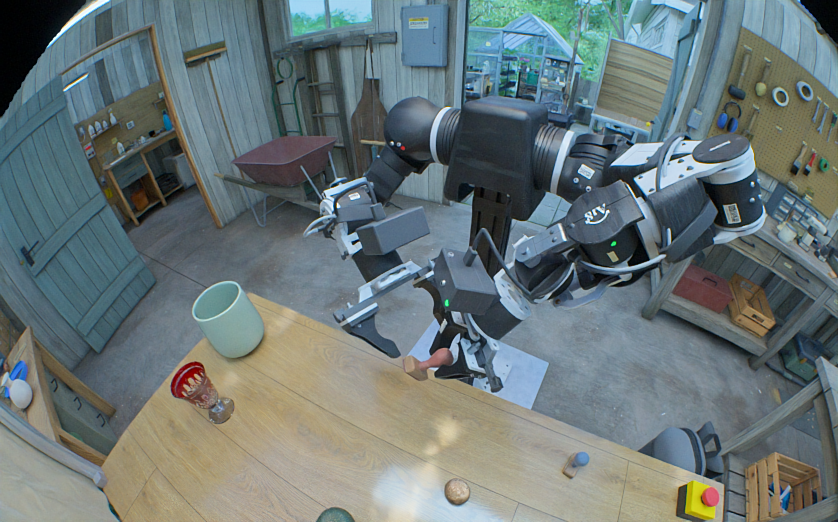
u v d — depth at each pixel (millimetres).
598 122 4880
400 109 415
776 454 845
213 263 2126
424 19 1387
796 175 1025
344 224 349
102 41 574
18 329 917
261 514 502
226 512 495
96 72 1304
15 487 170
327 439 602
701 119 1219
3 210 490
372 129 2218
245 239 2314
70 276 1204
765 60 677
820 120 658
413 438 611
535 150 370
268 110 2280
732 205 190
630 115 3132
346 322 356
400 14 1392
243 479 538
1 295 712
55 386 842
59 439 485
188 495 503
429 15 1356
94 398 1159
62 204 983
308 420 625
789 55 526
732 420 1391
